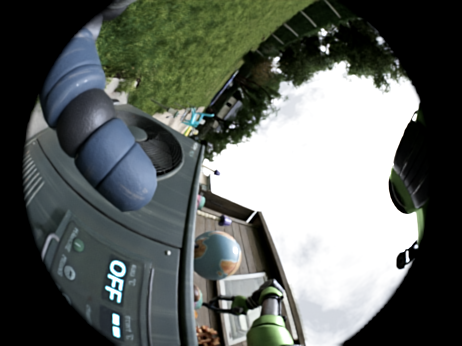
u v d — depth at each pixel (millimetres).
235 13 472
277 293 202
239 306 216
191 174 442
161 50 447
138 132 359
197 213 377
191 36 532
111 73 239
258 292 250
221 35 896
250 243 1229
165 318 65
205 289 552
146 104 841
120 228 144
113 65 198
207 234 458
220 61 2197
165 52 504
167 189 308
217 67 2376
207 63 1559
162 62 587
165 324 54
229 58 2684
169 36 361
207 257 359
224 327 298
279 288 244
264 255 1179
